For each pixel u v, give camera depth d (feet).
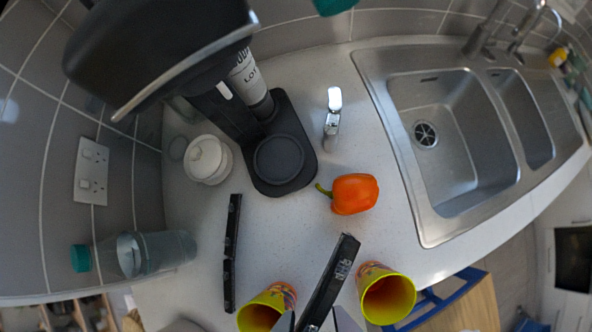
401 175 1.213
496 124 1.259
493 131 1.321
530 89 1.186
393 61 1.407
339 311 0.487
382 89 1.358
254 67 0.903
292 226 1.232
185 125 1.508
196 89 0.378
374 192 1.013
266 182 1.243
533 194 0.999
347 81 1.412
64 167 0.527
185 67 0.242
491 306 1.168
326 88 1.416
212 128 1.460
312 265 1.164
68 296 0.345
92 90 0.169
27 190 0.276
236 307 1.145
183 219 1.328
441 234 1.090
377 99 1.342
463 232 1.063
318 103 1.395
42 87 0.336
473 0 0.905
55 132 0.467
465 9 1.037
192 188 1.371
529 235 3.086
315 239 1.199
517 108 1.471
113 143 0.929
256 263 1.204
